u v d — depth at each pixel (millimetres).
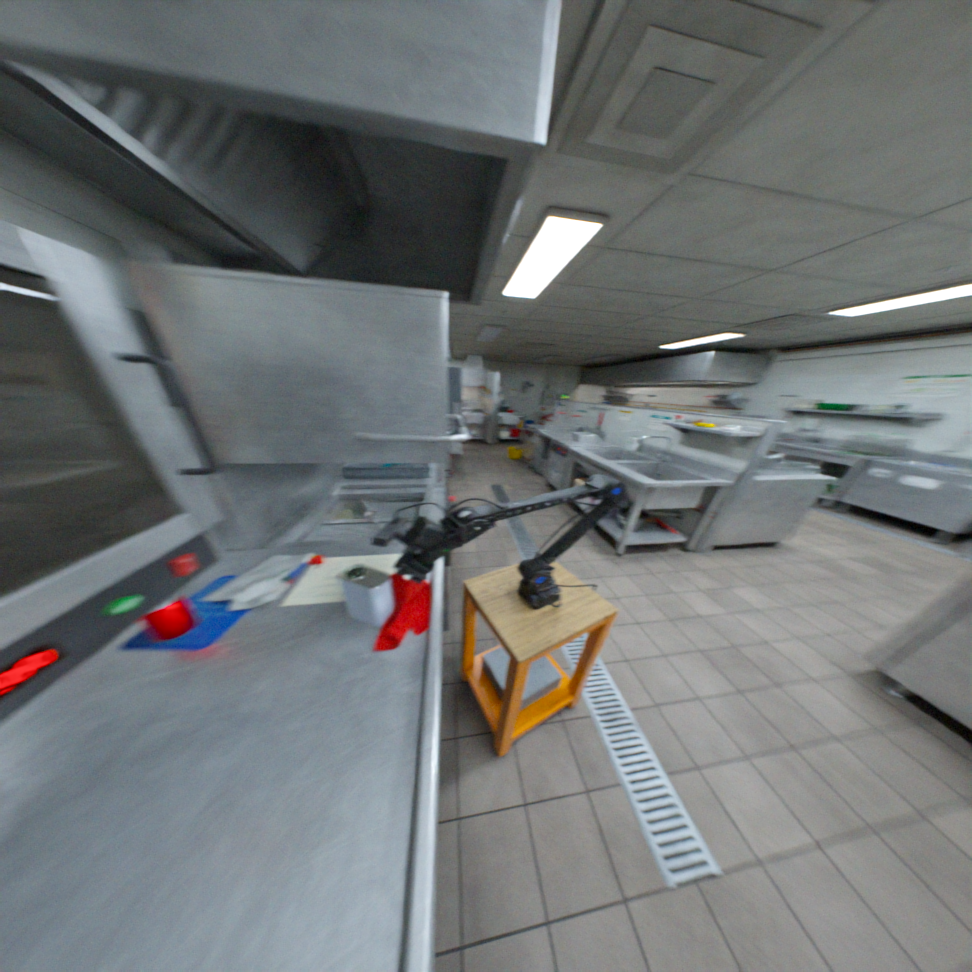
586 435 3028
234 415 709
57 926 276
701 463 2121
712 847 763
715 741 1000
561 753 949
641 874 715
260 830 340
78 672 511
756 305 2456
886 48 663
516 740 979
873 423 3348
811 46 653
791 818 822
